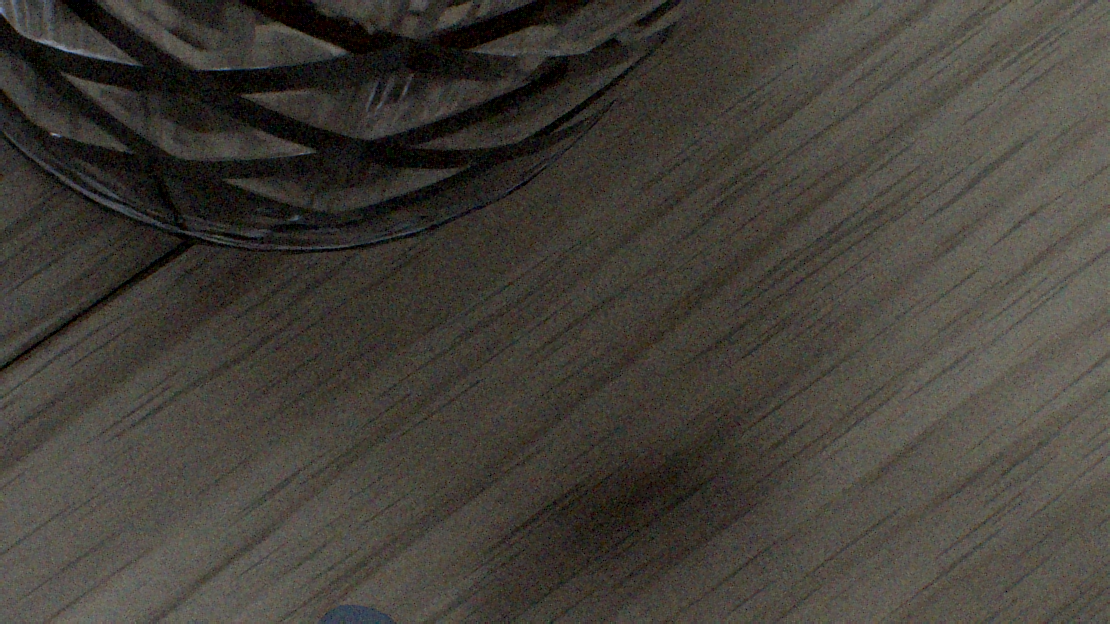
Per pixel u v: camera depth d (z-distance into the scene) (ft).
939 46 1.088
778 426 1.056
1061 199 1.087
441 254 1.045
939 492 1.063
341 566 1.024
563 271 1.052
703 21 1.074
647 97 1.066
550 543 1.037
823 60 1.079
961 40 1.089
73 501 1.012
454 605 1.028
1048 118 1.091
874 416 1.063
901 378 1.067
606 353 1.050
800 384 1.060
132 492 1.015
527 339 1.046
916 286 1.073
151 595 1.011
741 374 1.057
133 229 1.029
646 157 1.063
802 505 1.054
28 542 1.007
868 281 1.070
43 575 1.006
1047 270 1.082
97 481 1.014
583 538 1.039
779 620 1.046
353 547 1.025
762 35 1.077
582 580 1.037
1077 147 1.091
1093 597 1.067
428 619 1.026
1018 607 1.061
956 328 1.073
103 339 1.021
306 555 1.022
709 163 1.066
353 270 1.039
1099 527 1.071
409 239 1.044
